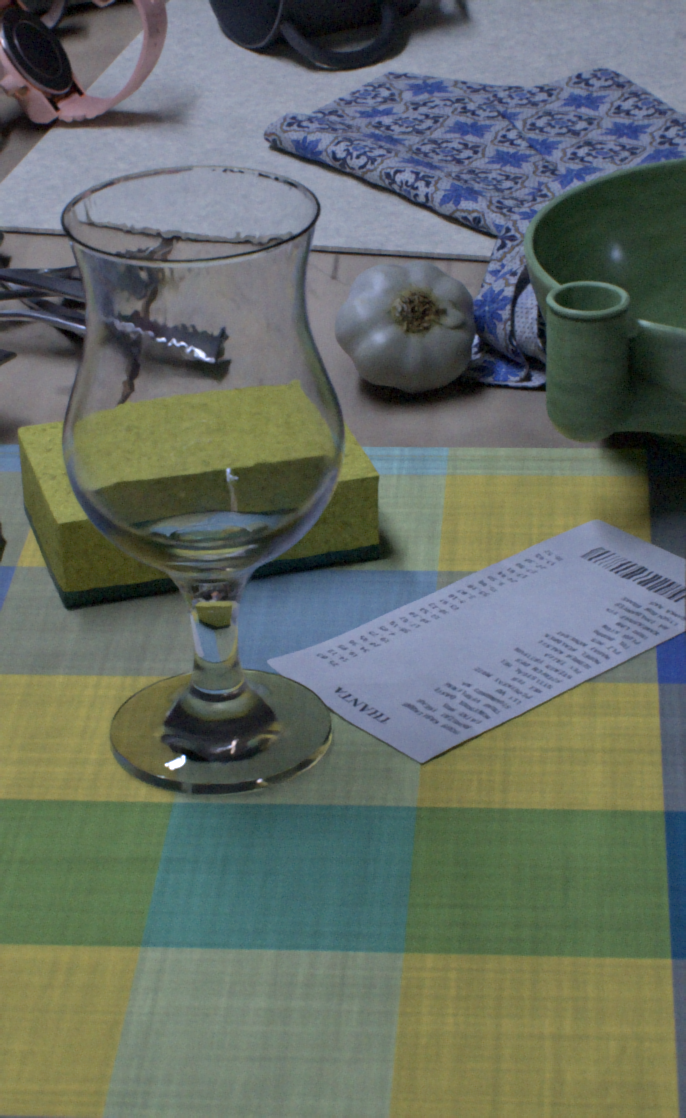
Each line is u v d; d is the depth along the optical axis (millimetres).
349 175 1159
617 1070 651
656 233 978
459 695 798
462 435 950
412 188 1121
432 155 1162
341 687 803
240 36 1315
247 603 849
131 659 822
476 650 819
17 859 734
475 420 960
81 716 795
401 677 807
